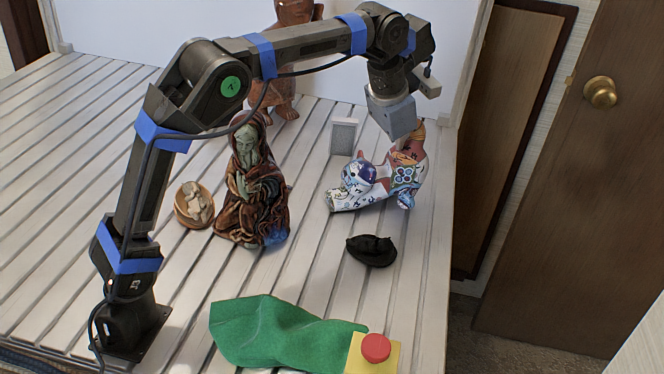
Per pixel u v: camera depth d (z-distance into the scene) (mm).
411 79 844
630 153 1182
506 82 1295
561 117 1166
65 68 1357
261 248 884
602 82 1091
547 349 1644
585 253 1380
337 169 1098
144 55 1405
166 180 604
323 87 1345
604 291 1445
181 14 1308
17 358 1419
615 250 1353
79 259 815
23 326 704
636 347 302
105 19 1365
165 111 555
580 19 1189
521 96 1308
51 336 696
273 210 857
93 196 944
